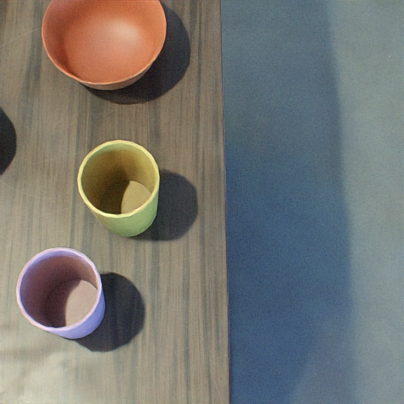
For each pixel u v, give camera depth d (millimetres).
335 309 1343
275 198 1402
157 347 780
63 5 840
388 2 1516
